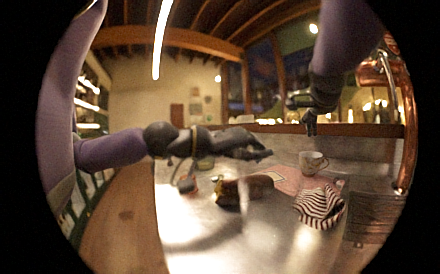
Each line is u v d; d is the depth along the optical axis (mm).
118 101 2604
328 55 73
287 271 56
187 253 99
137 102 3020
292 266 61
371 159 166
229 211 208
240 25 2237
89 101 1128
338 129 257
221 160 596
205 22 2223
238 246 117
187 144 174
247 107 3374
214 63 4615
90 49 675
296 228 130
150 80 3204
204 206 225
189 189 147
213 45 2597
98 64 1241
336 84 106
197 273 66
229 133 215
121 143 132
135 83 2899
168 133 164
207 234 144
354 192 146
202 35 2384
